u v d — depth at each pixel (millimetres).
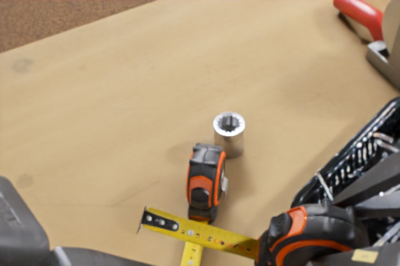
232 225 581
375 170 372
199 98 698
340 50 744
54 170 635
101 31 788
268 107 684
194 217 581
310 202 569
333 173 582
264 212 590
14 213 185
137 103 697
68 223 590
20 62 753
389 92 692
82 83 723
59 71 739
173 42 767
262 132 659
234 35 771
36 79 731
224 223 583
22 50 768
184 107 689
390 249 318
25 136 669
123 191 614
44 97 709
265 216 587
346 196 380
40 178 629
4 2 2293
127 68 738
